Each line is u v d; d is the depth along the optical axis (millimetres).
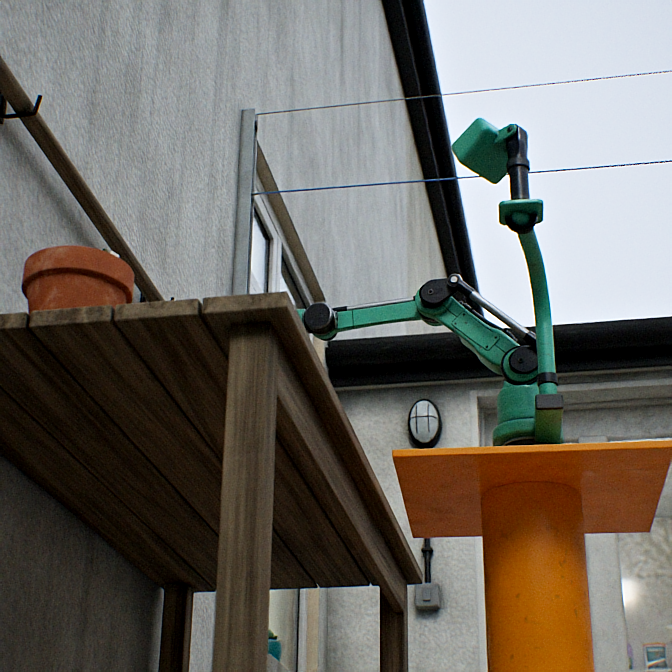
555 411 1886
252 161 3665
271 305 1524
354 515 2041
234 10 3750
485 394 4730
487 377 4690
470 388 4746
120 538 2368
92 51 2544
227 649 1384
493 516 1946
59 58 2368
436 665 4332
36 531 2118
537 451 1825
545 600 1854
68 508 2213
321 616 4366
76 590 2268
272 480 1504
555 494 1928
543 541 1892
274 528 2302
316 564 2506
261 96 4023
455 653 4337
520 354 2062
